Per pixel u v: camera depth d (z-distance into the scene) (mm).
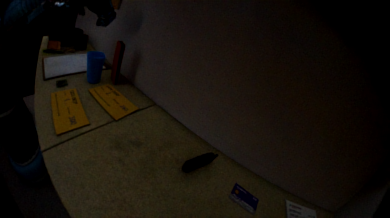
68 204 71
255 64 271
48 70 226
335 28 149
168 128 344
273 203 229
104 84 360
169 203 170
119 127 261
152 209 147
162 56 375
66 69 292
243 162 339
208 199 204
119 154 206
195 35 315
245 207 207
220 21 279
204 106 353
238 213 189
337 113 191
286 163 280
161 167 230
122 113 297
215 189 232
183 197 191
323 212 186
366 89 124
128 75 468
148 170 210
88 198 104
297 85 236
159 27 356
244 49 273
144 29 383
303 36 202
